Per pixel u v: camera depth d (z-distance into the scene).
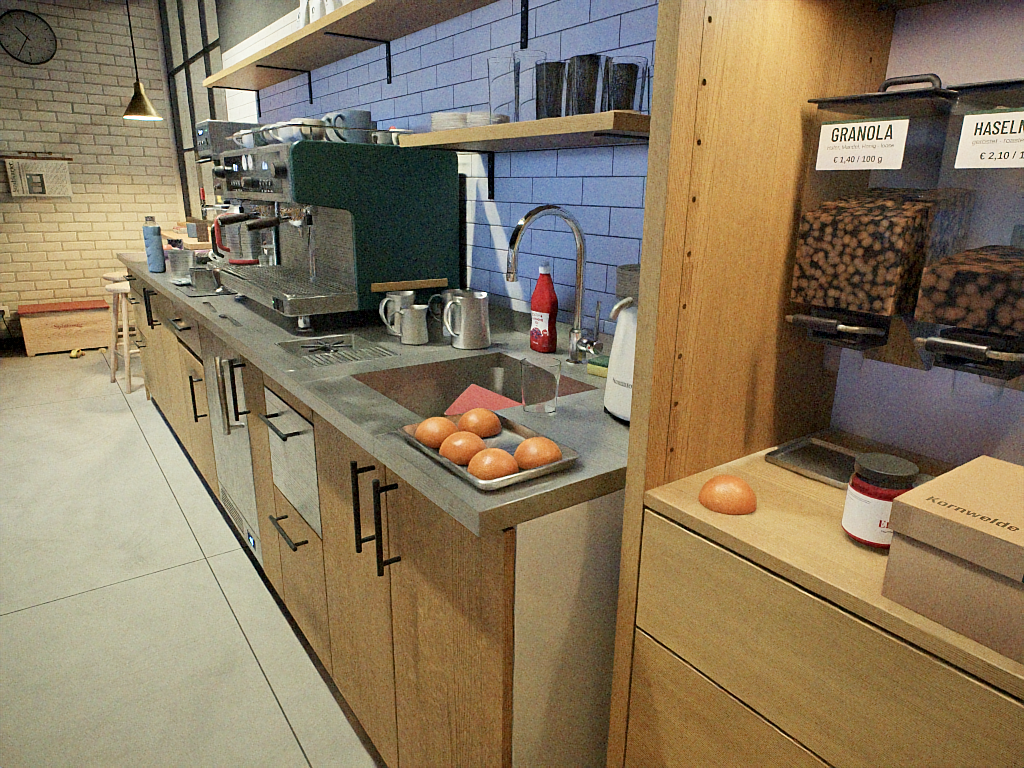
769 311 0.965
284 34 3.018
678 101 0.757
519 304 1.869
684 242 0.847
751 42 0.805
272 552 1.968
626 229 1.491
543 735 1.013
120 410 3.898
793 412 1.074
